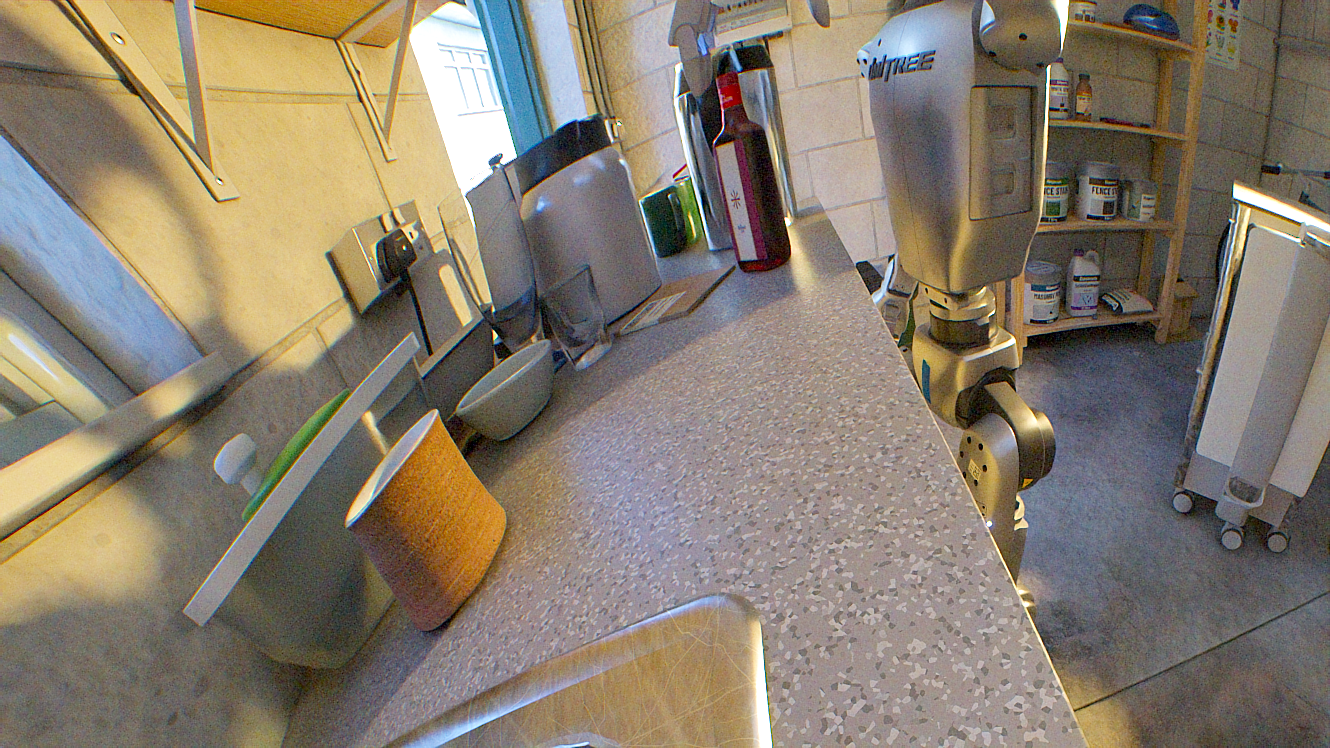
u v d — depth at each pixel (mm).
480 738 136
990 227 420
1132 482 1582
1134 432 1742
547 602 175
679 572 177
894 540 178
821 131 1303
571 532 200
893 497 192
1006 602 161
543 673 149
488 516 189
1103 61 1312
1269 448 1082
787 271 379
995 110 341
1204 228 1988
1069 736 135
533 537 202
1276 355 923
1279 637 1224
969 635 154
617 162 299
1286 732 1073
